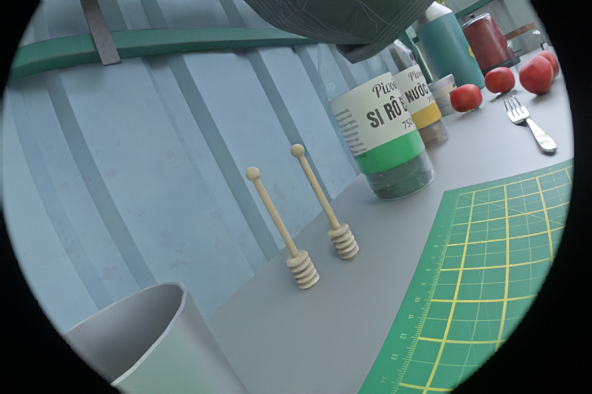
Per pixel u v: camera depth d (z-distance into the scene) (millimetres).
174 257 320
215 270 350
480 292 113
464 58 686
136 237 298
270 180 464
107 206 294
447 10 685
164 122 365
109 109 318
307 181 561
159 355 54
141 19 408
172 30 383
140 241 299
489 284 114
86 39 291
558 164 164
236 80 482
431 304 123
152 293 103
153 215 319
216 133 424
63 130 290
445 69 724
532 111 308
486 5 1022
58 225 251
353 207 326
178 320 66
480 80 690
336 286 186
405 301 135
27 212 228
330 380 111
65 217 267
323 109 688
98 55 308
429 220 208
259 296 224
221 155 426
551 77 321
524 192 164
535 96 358
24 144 245
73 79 296
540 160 192
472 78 690
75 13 314
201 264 340
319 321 158
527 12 909
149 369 50
